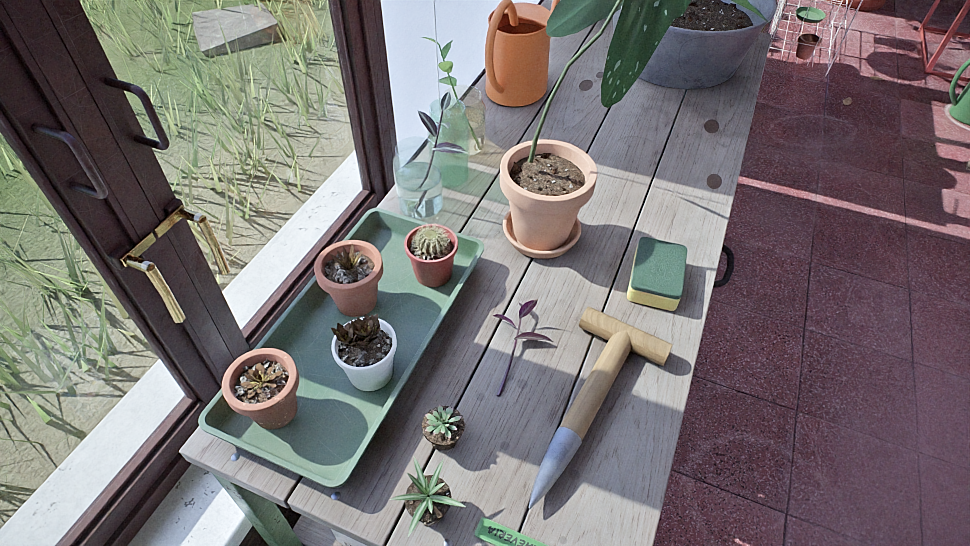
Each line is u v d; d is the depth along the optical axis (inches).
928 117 102.29
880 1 127.04
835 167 92.96
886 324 73.10
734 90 44.57
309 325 29.63
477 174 37.69
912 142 97.53
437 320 28.44
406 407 26.96
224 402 25.86
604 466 25.32
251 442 25.54
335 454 25.28
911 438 63.25
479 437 26.08
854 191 89.29
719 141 40.41
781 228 83.82
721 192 36.98
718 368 68.56
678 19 45.26
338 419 26.33
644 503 24.32
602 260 33.07
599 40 49.14
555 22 31.41
